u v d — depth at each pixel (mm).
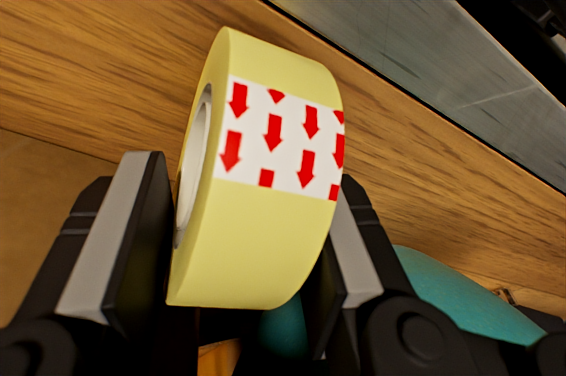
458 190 132
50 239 77
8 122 86
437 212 145
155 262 59
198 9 68
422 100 94
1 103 81
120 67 77
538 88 94
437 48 81
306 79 51
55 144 93
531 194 140
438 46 80
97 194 59
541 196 142
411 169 118
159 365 76
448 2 72
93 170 94
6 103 81
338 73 84
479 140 112
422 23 75
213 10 69
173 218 76
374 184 124
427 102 94
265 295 53
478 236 168
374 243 55
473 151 114
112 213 50
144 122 90
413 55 82
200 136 77
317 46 77
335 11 71
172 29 71
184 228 61
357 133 101
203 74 75
